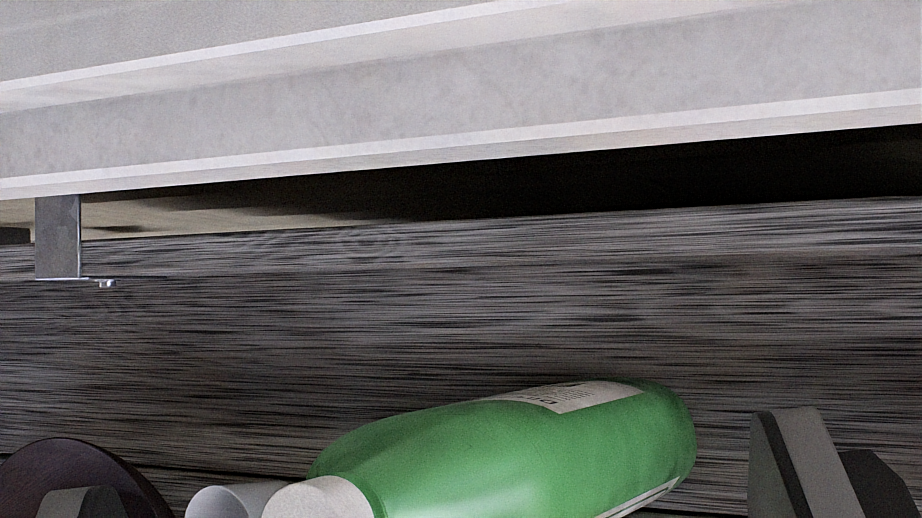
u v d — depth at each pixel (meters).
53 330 0.729
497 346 0.567
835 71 0.333
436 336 0.585
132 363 0.693
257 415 0.643
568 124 0.376
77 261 0.616
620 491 0.425
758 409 0.500
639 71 0.363
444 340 0.582
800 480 0.116
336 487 0.346
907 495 0.118
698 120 0.356
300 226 1.254
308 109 0.430
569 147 0.410
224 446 0.655
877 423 0.475
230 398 0.653
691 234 0.446
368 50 0.396
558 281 0.551
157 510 0.615
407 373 0.593
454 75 0.398
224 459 0.654
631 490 0.436
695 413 0.515
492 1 0.344
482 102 0.392
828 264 0.487
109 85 0.453
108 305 0.705
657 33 0.361
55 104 0.495
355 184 0.787
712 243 0.441
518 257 0.484
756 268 0.502
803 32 0.338
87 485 0.696
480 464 0.373
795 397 0.492
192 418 0.667
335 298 0.617
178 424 0.673
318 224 1.231
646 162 0.680
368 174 0.699
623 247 0.460
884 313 0.475
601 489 0.407
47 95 0.473
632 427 0.447
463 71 0.396
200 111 0.458
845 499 0.113
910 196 0.407
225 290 0.657
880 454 0.474
